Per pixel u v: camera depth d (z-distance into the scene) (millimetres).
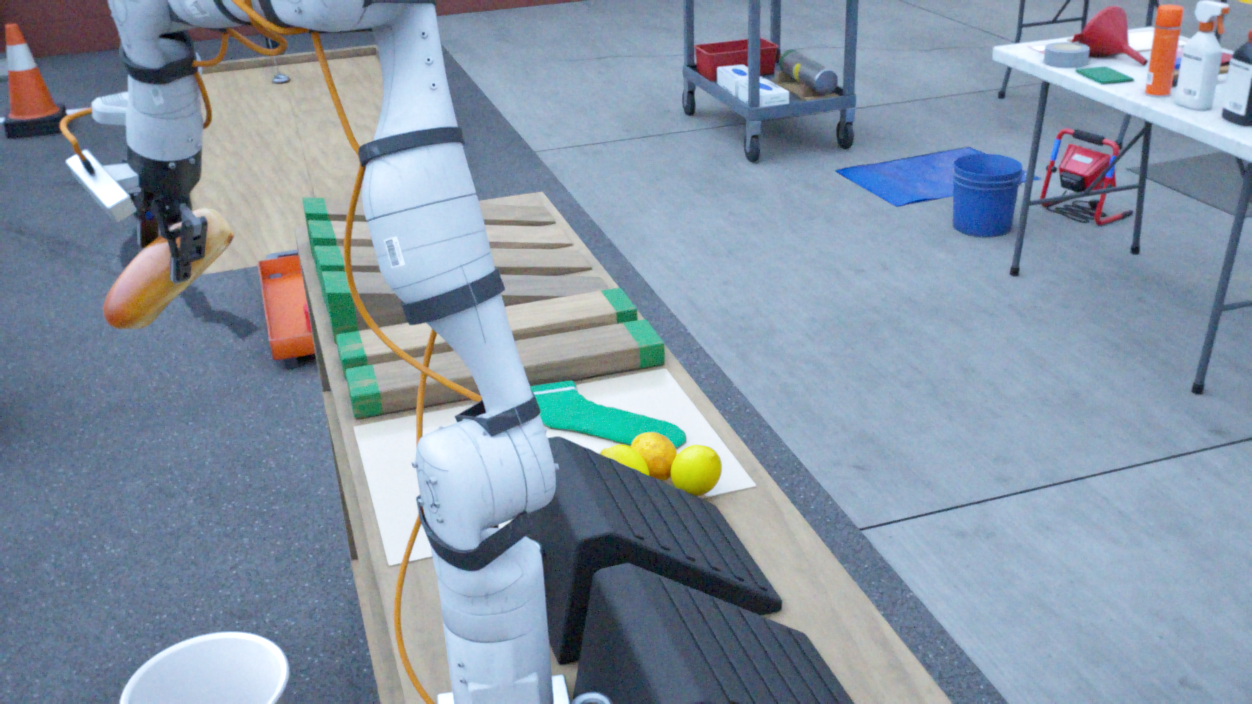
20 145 5976
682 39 7410
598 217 4816
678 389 1774
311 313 2455
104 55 7614
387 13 989
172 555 2933
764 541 1444
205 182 4992
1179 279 4101
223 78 5933
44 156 5802
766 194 4974
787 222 4693
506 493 1009
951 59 6754
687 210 4847
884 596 2698
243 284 4362
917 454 3204
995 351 3696
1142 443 3210
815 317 3950
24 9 7500
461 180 998
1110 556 2793
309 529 3007
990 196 4407
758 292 4137
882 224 4638
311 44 7667
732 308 4033
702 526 1387
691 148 5539
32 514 3112
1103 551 2810
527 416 1020
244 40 1172
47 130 6114
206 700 2291
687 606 1158
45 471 3293
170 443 3399
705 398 1752
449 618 1077
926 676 1233
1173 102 3349
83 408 3596
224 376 3742
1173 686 2419
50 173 5569
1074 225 4557
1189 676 2442
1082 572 2746
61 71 7287
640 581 1146
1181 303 3939
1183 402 3388
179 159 1295
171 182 1309
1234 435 3228
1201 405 3370
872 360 3675
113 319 1411
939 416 3371
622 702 1084
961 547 2844
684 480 1492
